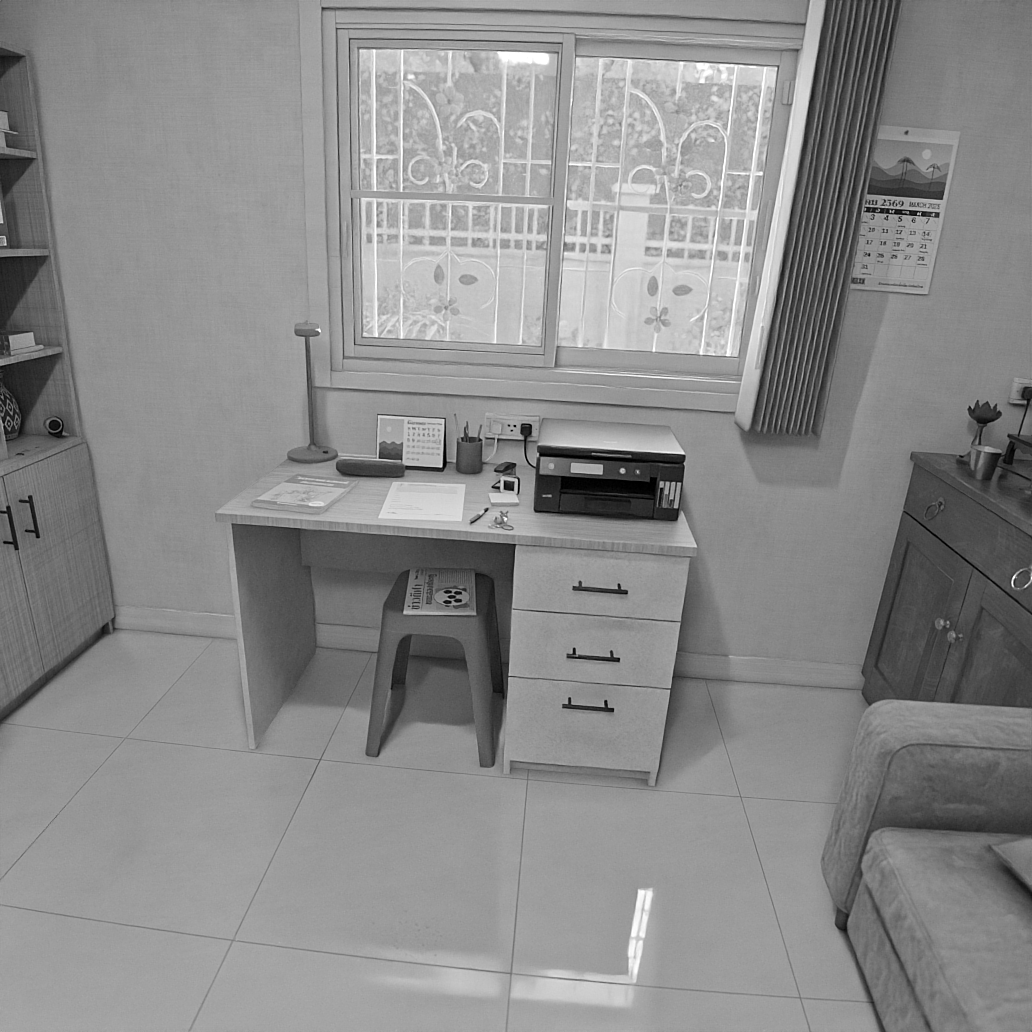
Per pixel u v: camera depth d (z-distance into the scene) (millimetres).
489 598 2063
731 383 2194
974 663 1798
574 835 1828
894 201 1968
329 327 2221
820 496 2290
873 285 2050
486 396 2254
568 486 1883
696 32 1875
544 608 1820
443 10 1904
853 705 2420
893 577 2276
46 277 2182
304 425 2345
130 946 1460
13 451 2174
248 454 2396
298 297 2203
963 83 1856
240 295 2214
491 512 1881
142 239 2176
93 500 2441
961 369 2117
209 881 1632
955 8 1796
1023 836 1314
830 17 1658
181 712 2221
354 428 2336
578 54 1986
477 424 2299
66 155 2104
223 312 2237
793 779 2058
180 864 1672
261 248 2160
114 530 2539
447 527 1768
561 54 1931
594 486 1893
